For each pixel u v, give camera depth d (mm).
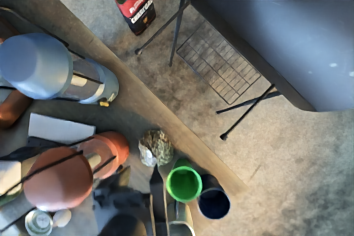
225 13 369
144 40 1169
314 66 310
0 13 429
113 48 1192
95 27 1192
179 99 1179
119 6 862
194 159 415
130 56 1186
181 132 413
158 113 414
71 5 1194
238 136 1164
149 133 399
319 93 342
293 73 353
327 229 1160
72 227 458
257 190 1181
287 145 1140
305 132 1124
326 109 359
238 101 1146
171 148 395
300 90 374
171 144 400
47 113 439
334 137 1111
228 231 1221
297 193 1159
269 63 383
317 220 1161
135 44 1177
